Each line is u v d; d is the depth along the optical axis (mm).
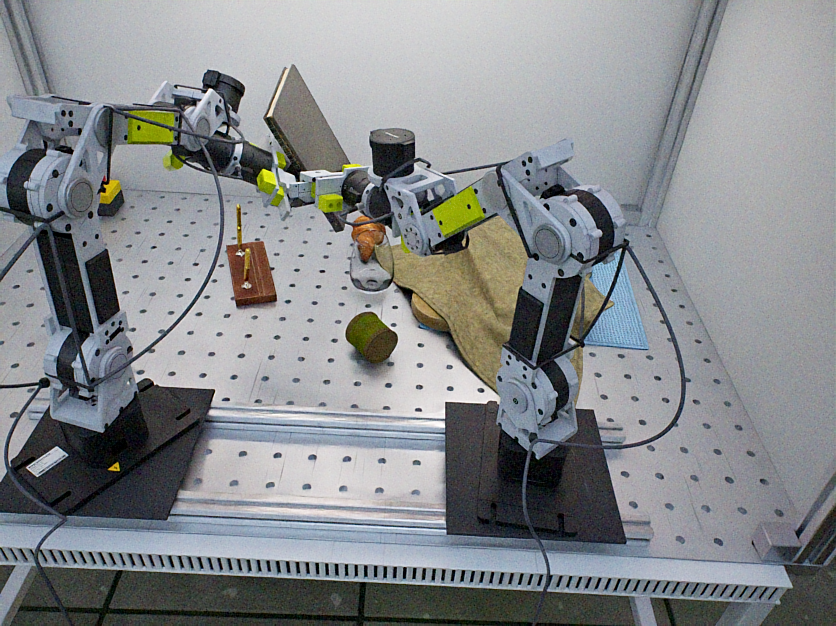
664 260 1417
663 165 1429
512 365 802
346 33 1315
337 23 1304
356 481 933
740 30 1170
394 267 1342
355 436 996
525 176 679
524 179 687
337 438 992
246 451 965
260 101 1406
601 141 1440
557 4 1271
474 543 865
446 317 1167
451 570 845
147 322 1180
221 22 1309
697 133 1324
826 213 896
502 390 833
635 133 1426
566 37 1308
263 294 1230
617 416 1054
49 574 1621
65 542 843
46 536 800
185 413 961
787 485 952
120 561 854
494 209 724
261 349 1138
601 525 853
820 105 924
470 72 1356
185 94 931
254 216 1480
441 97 1389
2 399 1022
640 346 1186
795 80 989
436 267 1317
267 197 1011
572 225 654
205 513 854
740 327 1109
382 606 1595
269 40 1328
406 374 1106
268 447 973
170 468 891
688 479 963
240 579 1631
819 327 897
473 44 1321
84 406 857
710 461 991
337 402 1049
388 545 860
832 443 858
